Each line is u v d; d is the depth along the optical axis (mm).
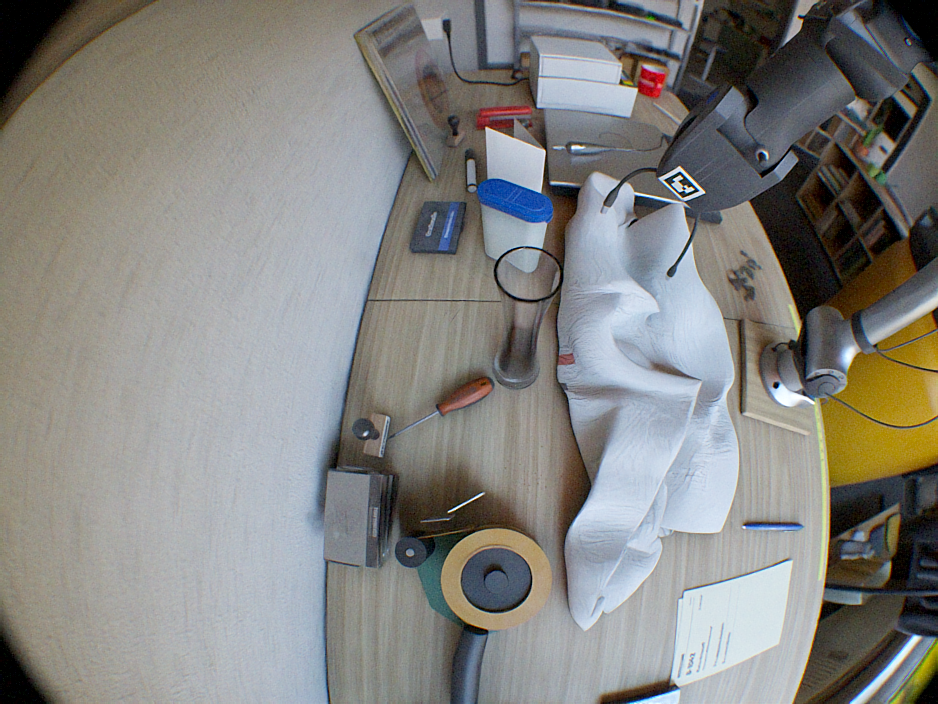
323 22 216
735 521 332
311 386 348
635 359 354
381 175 493
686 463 324
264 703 165
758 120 144
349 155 373
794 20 870
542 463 381
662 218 422
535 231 389
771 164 166
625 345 368
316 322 353
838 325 254
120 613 75
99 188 77
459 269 486
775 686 206
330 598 328
